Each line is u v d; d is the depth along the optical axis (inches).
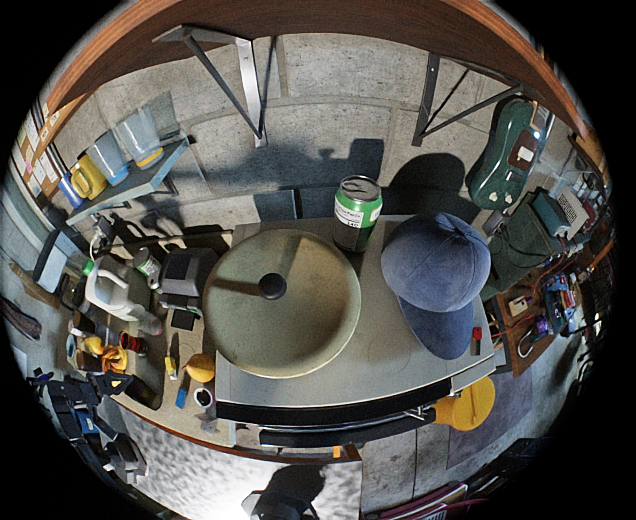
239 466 10.73
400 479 21.00
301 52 7.78
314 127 12.61
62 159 7.45
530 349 14.90
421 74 8.24
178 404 12.61
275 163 15.09
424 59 7.13
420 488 16.23
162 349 16.40
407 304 10.29
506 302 21.61
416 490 16.09
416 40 4.47
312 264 9.08
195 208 18.31
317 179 16.71
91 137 8.04
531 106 4.72
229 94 6.30
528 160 8.62
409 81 8.94
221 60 7.48
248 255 9.52
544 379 21.81
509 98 6.78
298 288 8.43
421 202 19.14
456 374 7.83
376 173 16.21
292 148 14.04
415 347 9.21
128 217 17.88
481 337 8.61
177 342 17.06
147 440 10.13
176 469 8.38
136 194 8.96
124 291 15.58
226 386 8.43
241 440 32.34
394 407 7.42
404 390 7.87
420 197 18.53
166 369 15.09
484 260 7.34
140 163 9.10
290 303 8.05
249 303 8.10
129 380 8.75
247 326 7.51
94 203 8.78
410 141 13.24
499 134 8.92
